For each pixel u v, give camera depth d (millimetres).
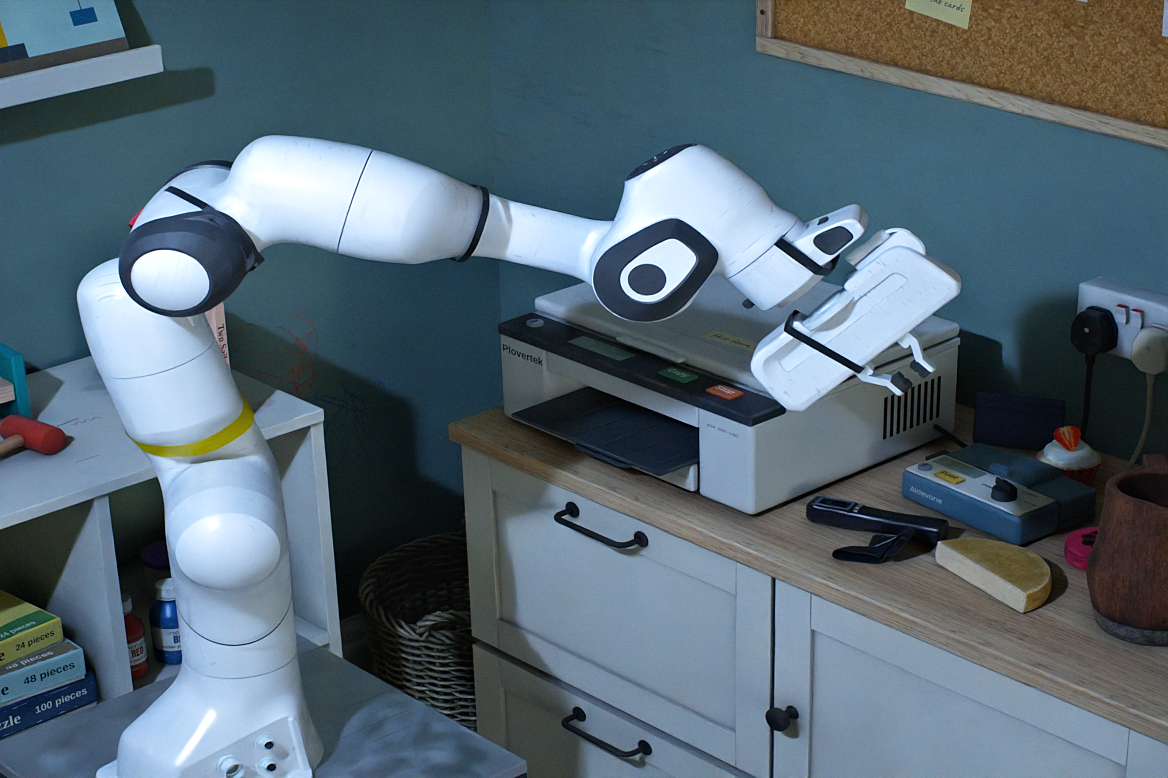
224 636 2457
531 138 3511
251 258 2223
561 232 2334
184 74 3192
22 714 2946
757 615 2739
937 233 3014
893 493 2823
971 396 3065
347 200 2205
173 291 2204
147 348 2308
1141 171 2762
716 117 3224
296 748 2527
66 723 2657
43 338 3188
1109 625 2497
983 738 2553
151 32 3139
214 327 2908
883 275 2231
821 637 2683
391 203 2208
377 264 3511
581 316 2950
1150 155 2746
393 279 3540
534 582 3036
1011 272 2950
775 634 2728
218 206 2227
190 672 2504
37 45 2964
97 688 3028
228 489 2368
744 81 3165
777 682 2754
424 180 2225
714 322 2912
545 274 3592
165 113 3193
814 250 2216
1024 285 2942
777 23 3072
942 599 2587
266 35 3255
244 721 2492
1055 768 2492
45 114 3079
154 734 2497
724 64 3181
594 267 2235
